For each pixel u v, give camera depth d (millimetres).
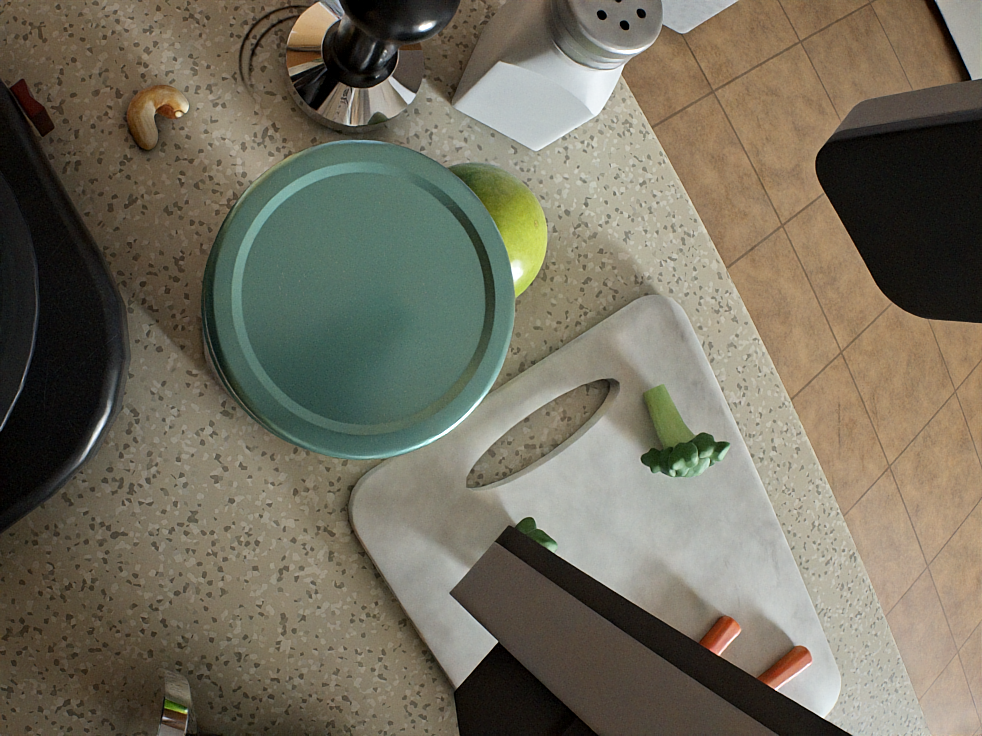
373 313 167
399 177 169
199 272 293
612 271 360
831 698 405
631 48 254
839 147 66
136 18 280
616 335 350
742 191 1517
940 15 1792
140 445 284
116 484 281
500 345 177
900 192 64
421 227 171
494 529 329
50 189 237
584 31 248
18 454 233
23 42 264
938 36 1784
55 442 238
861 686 426
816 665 399
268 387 158
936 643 1768
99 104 276
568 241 351
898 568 1701
